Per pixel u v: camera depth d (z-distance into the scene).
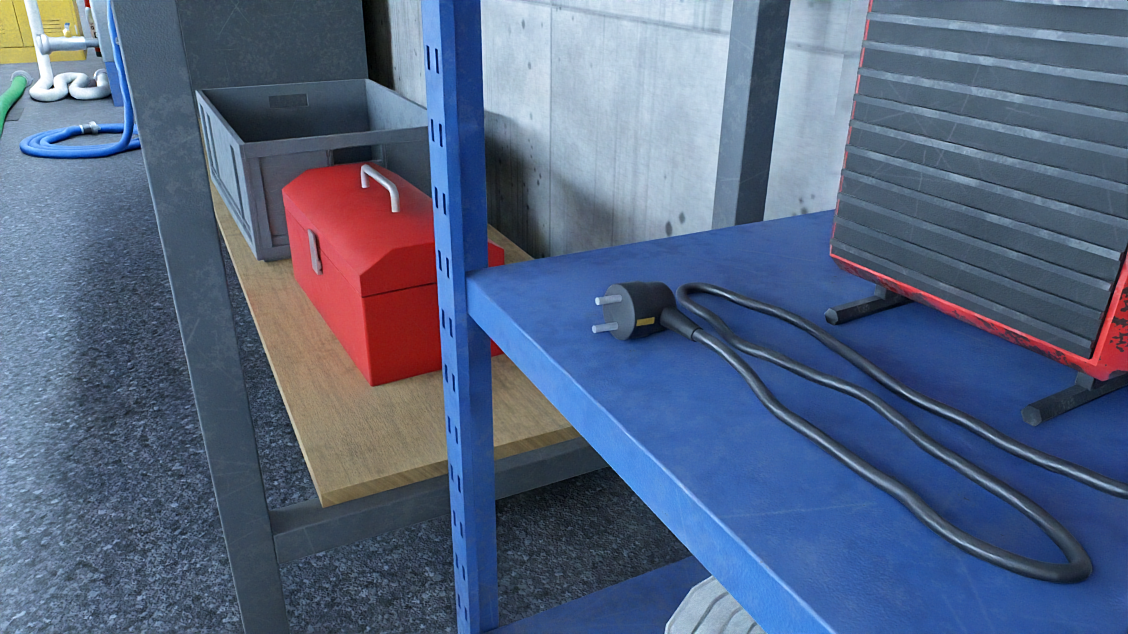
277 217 1.436
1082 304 0.397
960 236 0.445
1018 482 0.383
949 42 0.431
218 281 0.703
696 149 1.165
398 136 1.480
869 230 0.498
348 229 1.102
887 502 0.368
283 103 2.334
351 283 1.039
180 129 0.643
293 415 0.999
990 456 0.402
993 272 0.434
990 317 0.443
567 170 1.546
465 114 0.572
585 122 1.447
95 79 4.207
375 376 1.060
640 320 0.492
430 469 0.914
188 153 0.652
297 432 0.969
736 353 0.459
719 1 1.060
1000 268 0.432
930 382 0.469
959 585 0.321
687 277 0.610
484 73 1.830
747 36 0.871
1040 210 0.407
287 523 0.846
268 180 1.404
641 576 0.852
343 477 0.886
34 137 3.037
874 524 0.354
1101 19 0.365
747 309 0.559
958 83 0.430
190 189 0.663
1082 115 0.380
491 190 1.925
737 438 0.413
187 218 0.671
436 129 0.568
